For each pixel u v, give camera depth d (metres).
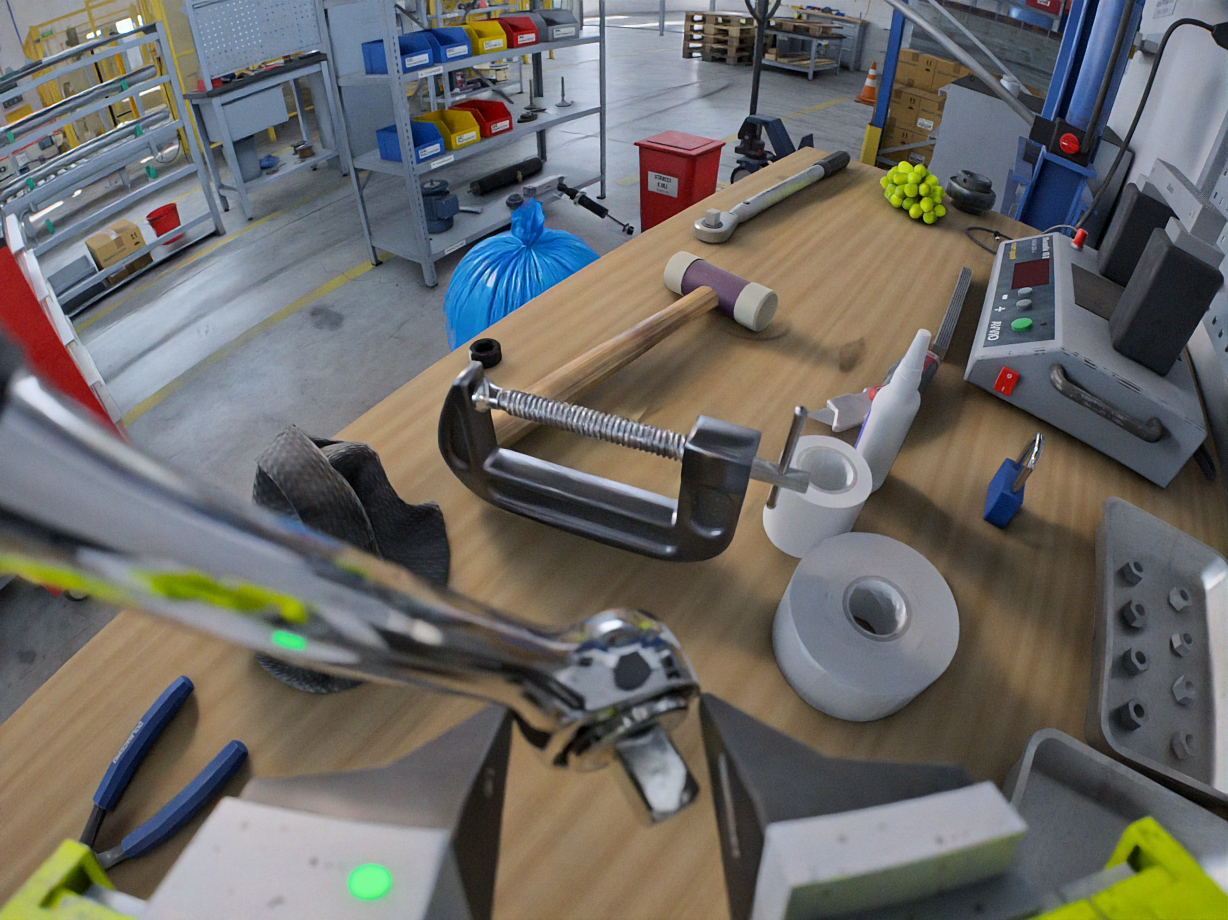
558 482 0.331
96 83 4.373
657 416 0.421
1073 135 0.671
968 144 1.290
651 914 0.206
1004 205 0.991
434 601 0.074
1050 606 0.302
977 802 0.066
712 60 6.775
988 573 0.322
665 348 0.478
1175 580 0.302
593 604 0.318
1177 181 0.317
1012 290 0.483
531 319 0.509
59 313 1.070
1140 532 0.318
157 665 0.276
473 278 1.150
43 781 0.213
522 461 0.342
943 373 0.463
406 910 0.055
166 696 0.250
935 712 0.264
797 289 0.552
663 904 0.209
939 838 0.061
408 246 2.249
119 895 0.057
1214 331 0.435
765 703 0.276
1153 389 0.335
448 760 0.093
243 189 2.873
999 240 0.694
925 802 0.068
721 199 0.715
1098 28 0.550
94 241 2.427
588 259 1.178
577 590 0.324
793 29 5.870
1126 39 0.527
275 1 2.351
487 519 0.358
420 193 1.969
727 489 0.269
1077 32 0.615
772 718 0.270
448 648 0.074
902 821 0.066
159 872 0.196
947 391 0.446
